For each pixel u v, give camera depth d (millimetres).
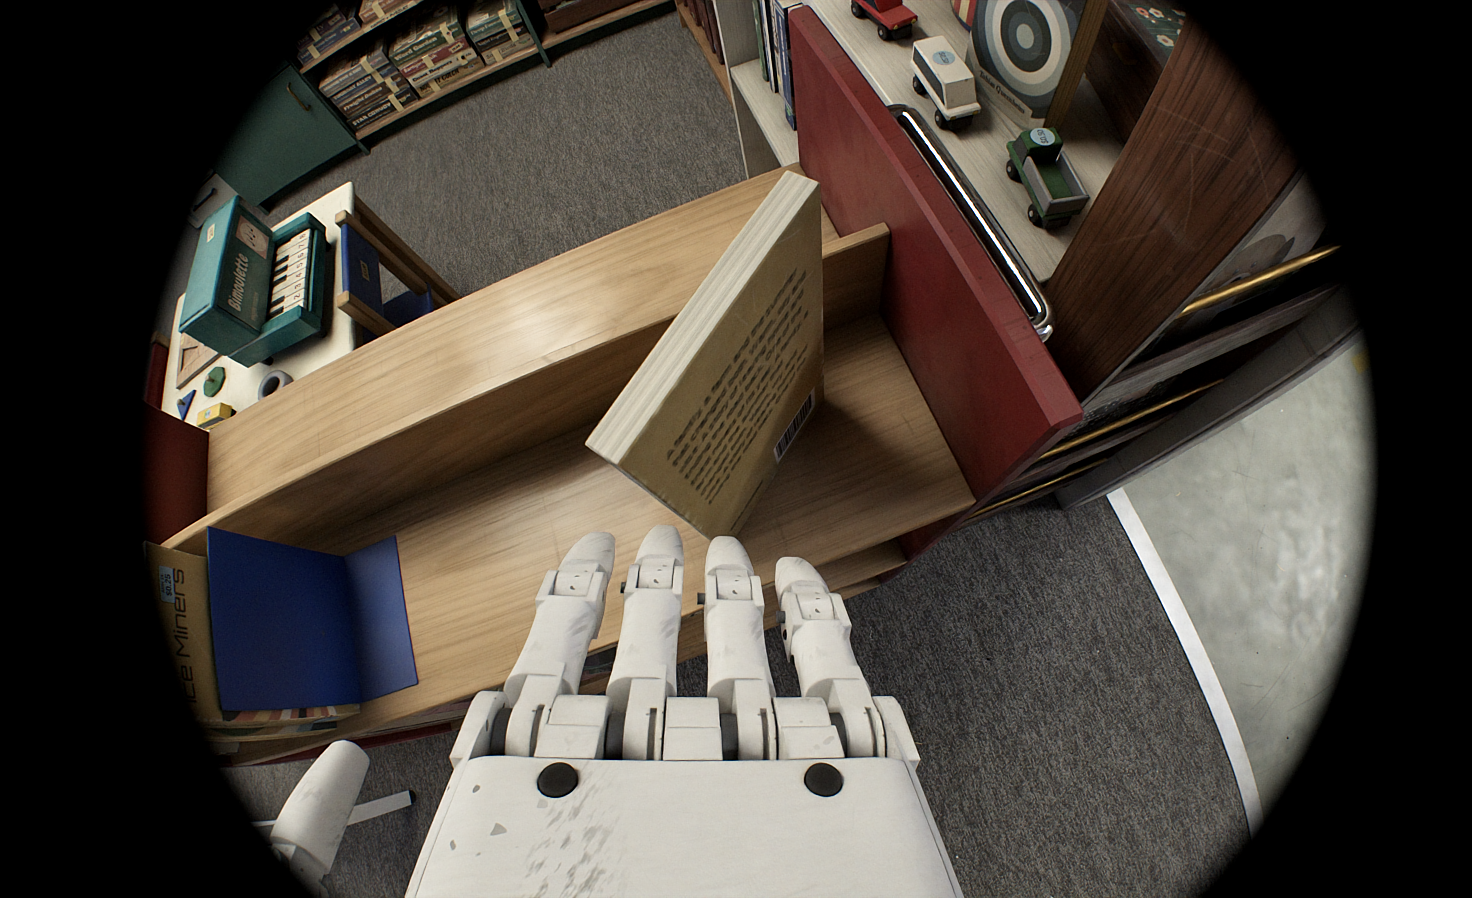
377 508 419
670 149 1627
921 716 1076
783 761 83
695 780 78
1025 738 1036
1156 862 922
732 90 1103
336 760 102
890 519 373
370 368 473
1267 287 402
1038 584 1123
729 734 94
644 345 356
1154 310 296
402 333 479
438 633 389
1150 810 957
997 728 1050
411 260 1283
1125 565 1109
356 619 399
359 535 422
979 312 267
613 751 90
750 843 69
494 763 77
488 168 1717
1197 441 766
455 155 1766
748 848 68
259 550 337
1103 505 1152
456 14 1596
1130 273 303
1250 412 687
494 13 1630
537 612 121
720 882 63
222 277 787
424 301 1212
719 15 944
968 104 423
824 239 449
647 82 1743
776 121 987
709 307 197
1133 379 400
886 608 1149
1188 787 957
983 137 438
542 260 1556
